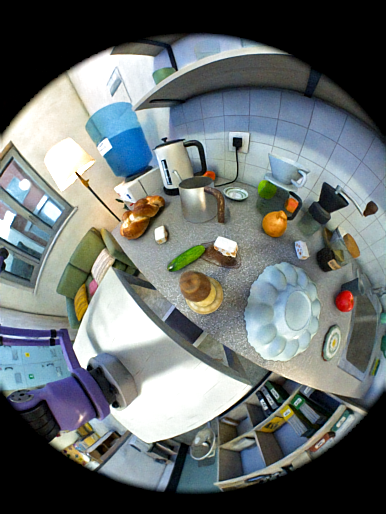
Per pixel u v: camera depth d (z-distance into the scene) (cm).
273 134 9.8
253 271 19.9
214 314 18.1
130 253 28.4
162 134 27.4
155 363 12.6
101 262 80.9
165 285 22.3
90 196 68.0
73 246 76.8
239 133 15.6
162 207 34.9
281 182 14.5
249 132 13.7
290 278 15.4
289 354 9.4
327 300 11.6
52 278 56.8
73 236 72.1
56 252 56.4
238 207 28.3
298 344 9.7
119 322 16.8
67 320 80.4
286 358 9.6
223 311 18.0
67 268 65.2
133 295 20.2
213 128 17.9
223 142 22.3
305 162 10.2
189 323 73.7
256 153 19.7
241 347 14.3
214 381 9.9
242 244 22.9
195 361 12.2
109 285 21.1
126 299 18.7
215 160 32.3
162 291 21.8
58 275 65.3
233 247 20.3
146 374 11.5
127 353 13.7
